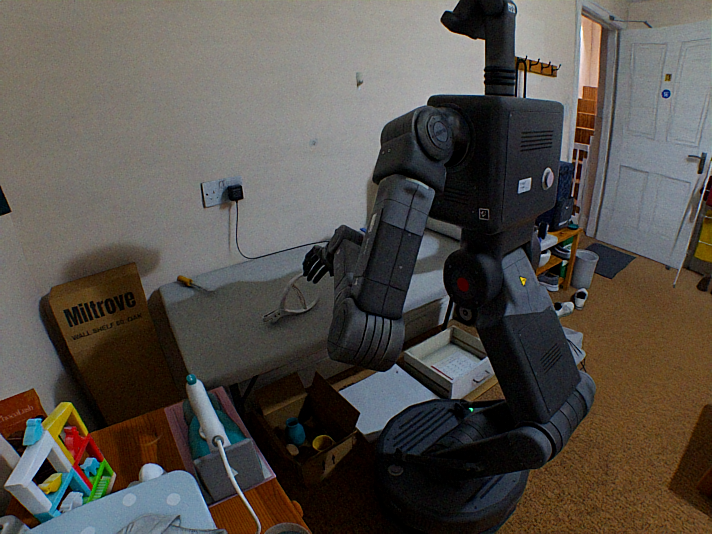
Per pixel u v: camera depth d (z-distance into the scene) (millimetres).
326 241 1528
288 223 1469
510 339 734
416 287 1169
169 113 1073
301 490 1276
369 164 1593
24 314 817
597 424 1453
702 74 2214
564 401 764
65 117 885
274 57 1200
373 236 550
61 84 846
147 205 1133
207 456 463
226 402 719
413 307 1108
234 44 1105
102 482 500
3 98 776
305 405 1561
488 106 574
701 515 1006
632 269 2835
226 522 483
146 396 1198
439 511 950
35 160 872
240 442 489
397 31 1432
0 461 512
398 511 1019
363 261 558
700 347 1823
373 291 530
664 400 1504
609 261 2979
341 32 1300
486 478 1038
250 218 1369
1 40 740
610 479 1185
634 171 2930
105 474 518
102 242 1079
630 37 2537
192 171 1185
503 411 1081
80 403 1074
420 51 1532
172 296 1147
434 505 969
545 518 1092
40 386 776
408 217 552
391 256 542
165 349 1332
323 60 1306
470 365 1863
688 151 2455
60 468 408
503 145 593
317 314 1043
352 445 1359
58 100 856
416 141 557
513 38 624
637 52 2539
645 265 2896
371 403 1643
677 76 2355
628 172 2979
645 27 2529
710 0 2177
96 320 1017
